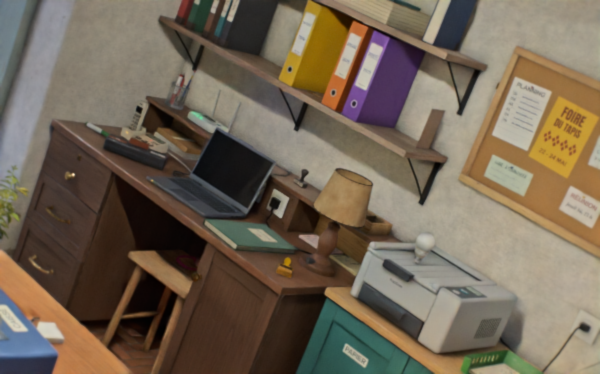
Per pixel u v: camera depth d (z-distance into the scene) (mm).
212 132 4173
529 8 3443
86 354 1993
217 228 3495
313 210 3907
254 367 3367
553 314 3331
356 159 3885
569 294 3298
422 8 3725
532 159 3393
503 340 3444
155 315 4148
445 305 3060
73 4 4004
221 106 4372
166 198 3671
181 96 4346
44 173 4136
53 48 4068
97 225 3932
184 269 3939
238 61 3938
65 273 4026
